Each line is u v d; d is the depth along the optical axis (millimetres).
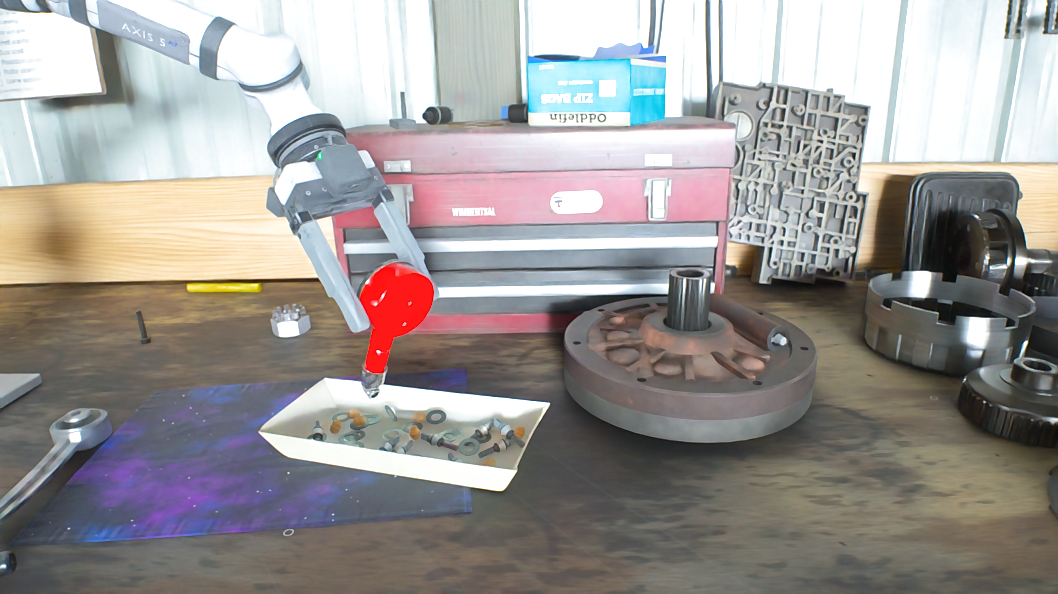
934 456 527
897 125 1108
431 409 610
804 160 964
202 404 655
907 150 1119
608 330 668
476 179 769
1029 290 876
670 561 422
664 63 839
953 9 1037
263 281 1173
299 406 596
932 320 665
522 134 751
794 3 1045
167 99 1147
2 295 1066
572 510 479
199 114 1137
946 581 390
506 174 767
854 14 1049
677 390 528
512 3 970
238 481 520
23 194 1055
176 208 1056
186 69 1110
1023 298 708
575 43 1079
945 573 397
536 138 751
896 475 504
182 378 722
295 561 430
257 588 405
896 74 1087
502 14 976
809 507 471
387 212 544
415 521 470
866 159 1128
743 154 973
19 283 1211
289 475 528
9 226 1076
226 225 1064
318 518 473
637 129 745
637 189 768
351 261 811
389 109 1129
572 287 792
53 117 1147
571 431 591
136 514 477
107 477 526
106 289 1082
